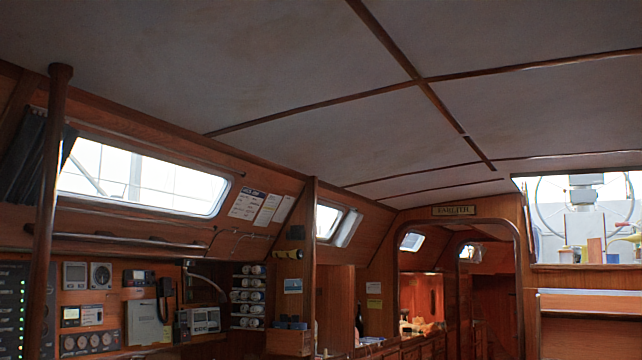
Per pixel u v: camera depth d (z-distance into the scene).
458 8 1.220
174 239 2.166
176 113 1.772
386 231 4.127
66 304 2.017
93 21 1.198
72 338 2.007
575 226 4.589
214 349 2.874
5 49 1.274
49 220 1.310
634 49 1.407
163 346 2.428
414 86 1.717
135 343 2.246
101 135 1.652
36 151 1.417
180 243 2.137
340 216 3.335
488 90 1.749
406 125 2.110
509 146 2.482
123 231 1.920
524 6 1.205
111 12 1.171
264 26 1.278
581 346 3.305
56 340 1.953
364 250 3.946
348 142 2.284
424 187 3.385
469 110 1.961
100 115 1.615
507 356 7.809
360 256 3.939
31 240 1.633
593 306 3.388
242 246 2.596
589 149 2.508
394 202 3.793
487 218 3.815
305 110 1.848
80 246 1.796
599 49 1.422
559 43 1.390
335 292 3.298
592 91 1.738
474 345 6.211
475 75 1.608
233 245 2.529
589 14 1.236
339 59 1.484
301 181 2.746
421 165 2.793
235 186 2.321
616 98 1.801
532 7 1.209
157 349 2.379
